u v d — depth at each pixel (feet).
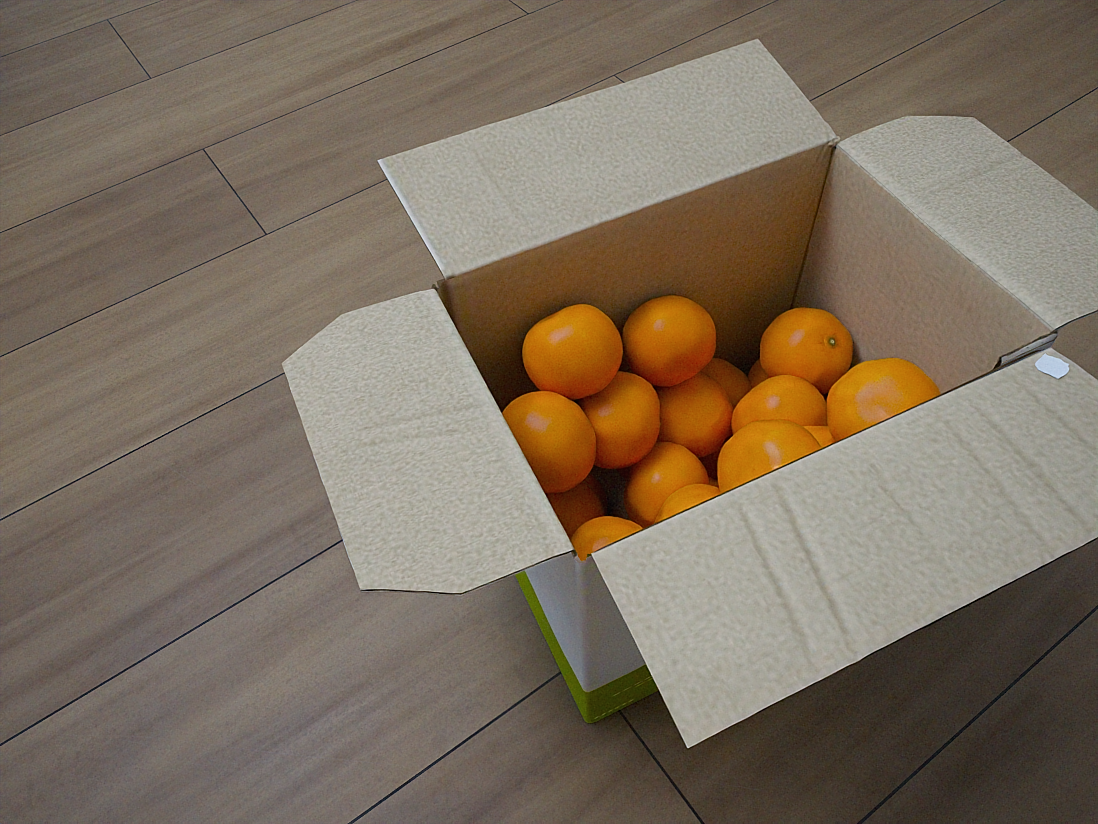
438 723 1.784
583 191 1.526
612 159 1.560
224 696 1.842
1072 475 1.134
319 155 2.991
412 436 1.242
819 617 1.028
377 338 1.363
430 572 1.106
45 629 1.959
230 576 2.016
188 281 2.637
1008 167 1.547
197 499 2.152
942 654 1.815
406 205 1.493
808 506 1.134
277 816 1.691
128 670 1.889
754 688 0.976
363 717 1.799
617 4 3.502
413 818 1.675
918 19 3.314
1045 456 1.156
